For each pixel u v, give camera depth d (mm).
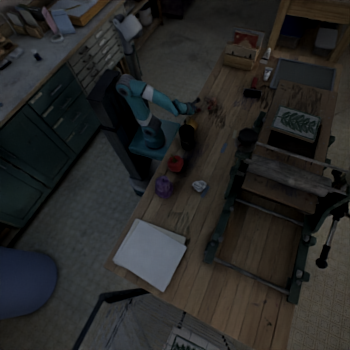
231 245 962
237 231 987
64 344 1587
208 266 931
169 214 1043
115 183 2143
